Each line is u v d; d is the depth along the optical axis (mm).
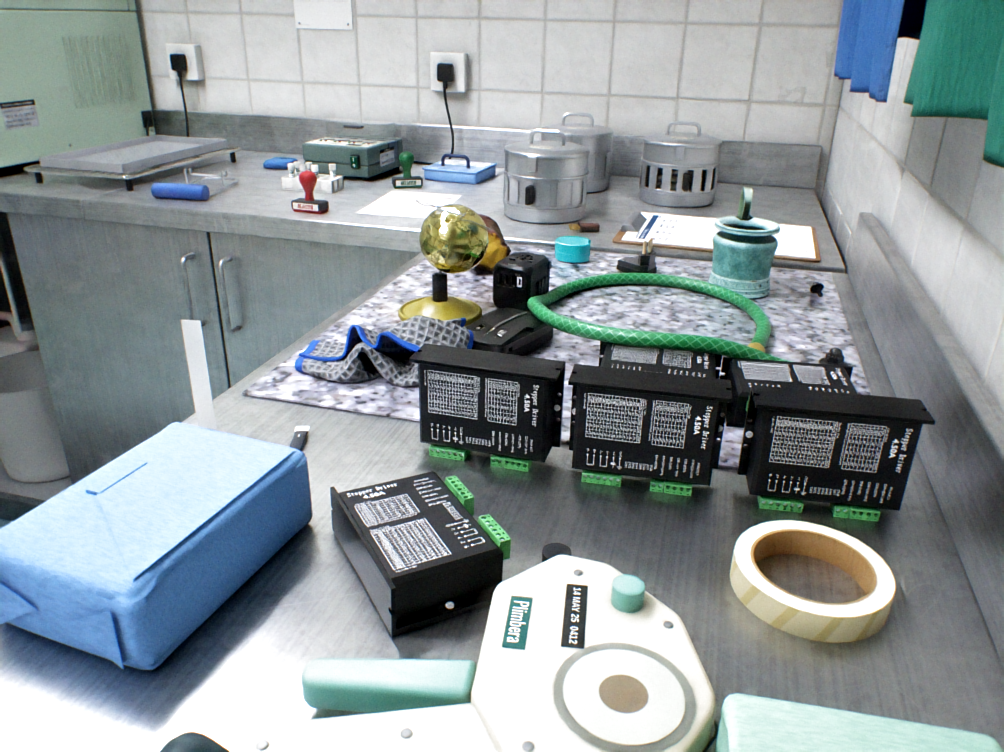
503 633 414
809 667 445
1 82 1636
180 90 2058
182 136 2085
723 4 1642
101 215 1496
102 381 1700
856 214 1263
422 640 458
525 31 1769
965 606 494
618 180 1766
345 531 519
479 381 608
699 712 369
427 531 497
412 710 374
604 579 456
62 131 1801
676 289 1052
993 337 591
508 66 1809
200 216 1437
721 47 1675
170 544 439
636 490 608
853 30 847
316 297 1470
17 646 448
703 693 380
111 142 1948
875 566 498
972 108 421
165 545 438
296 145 2006
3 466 2071
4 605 442
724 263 1015
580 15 1725
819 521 575
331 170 1600
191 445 539
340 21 1869
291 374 784
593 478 614
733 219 1046
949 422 595
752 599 483
